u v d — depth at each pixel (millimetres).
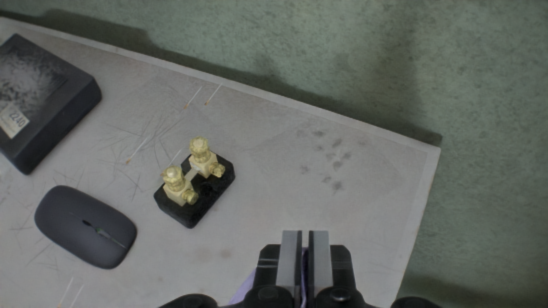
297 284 113
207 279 343
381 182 391
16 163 383
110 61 507
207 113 449
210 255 356
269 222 372
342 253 137
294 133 428
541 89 324
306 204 381
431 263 641
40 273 344
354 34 381
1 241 363
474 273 608
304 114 442
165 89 472
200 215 370
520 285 577
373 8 350
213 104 456
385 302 324
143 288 338
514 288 592
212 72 515
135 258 355
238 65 485
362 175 396
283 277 117
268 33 427
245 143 424
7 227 372
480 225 510
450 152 439
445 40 340
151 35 510
